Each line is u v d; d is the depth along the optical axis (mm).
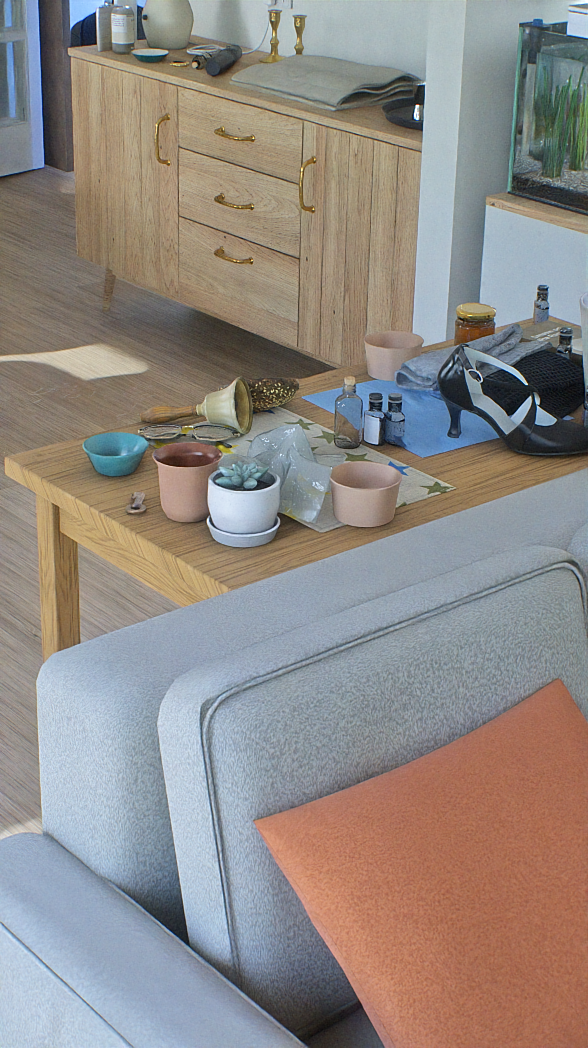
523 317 3898
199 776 1719
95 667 1845
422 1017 1648
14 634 3579
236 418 2506
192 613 1956
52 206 6650
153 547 2209
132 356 5129
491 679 1915
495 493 2376
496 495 2370
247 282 4804
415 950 1667
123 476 2402
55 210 6598
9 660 3481
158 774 1833
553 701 1921
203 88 4730
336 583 2031
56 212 6572
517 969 1689
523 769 1828
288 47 5142
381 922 1674
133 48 5103
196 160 4844
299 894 1710
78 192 5348
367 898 1680
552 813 1799
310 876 1694
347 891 1682
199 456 2296
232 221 4787
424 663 1858
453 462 2471
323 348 4620
